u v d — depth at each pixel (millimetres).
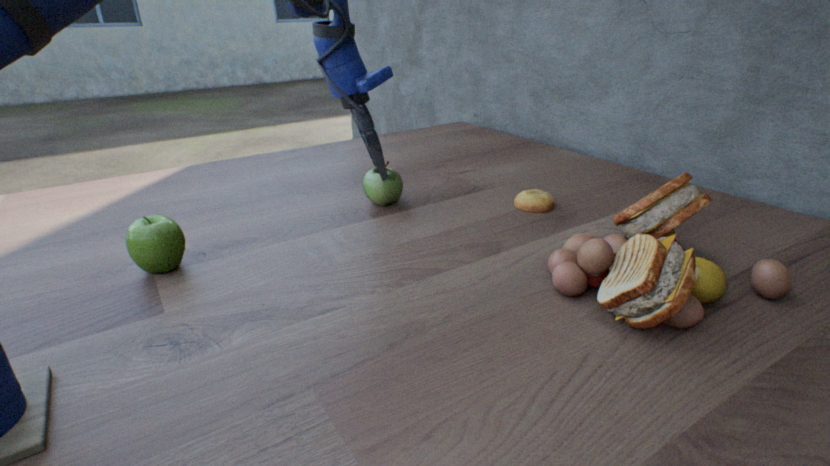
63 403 499
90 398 504
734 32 981
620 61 1197
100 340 593
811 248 778
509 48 1490
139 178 1168
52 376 536
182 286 705
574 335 584
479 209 952
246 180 1141
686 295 543
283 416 476
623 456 427
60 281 725
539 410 477
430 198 1012
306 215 940
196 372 536
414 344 573
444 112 1842
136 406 492
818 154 917
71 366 550
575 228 863
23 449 435
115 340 592
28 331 613
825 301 642
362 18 2180
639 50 1151
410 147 1387
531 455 429
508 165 1213
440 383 513
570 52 1310
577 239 728
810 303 638
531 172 1158
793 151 948
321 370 535
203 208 983
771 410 474
